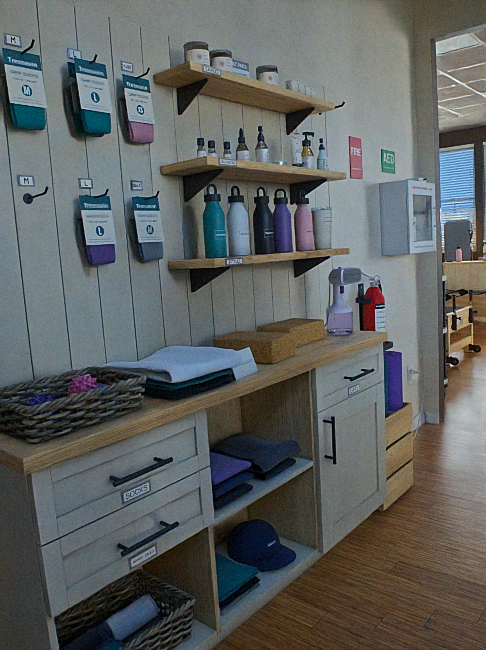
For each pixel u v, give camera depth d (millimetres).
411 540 2121
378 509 2360
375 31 2812
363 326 2815
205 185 1747
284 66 2232
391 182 2845
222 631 1560
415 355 3341
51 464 1084
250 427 2052
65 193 1483
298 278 2332
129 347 1671
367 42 2751
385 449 2266
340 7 2544
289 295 2289
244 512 2114
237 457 1806
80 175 1515
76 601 1161
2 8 1321
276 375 1638
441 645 1547
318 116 2401
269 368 1676
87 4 1525
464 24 2975
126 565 1262
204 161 1604
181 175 1791
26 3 1368
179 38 1793
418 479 2659
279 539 2016
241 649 1594
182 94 1752
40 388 1344
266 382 1603
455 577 1863
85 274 1542
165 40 1723
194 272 1833
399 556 2018
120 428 1211
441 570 1910
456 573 1885
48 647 1147
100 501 1201
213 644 1608
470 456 2886
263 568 1820
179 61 1773
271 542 1880
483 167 8866
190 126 1823
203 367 1407
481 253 9054
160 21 1729
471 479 2613
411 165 3196
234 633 1665
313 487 1900
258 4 2092
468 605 1711
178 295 1814
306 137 2118
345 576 1920
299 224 2089
